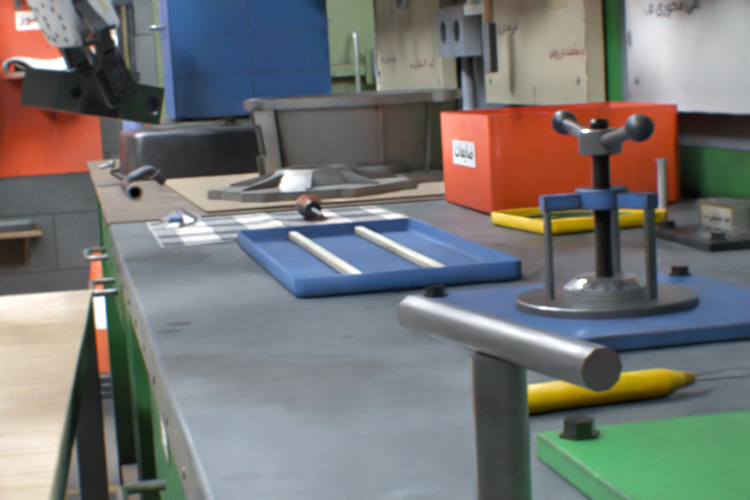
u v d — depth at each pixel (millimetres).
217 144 2420
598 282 890
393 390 745
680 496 503
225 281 1171
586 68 1875
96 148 4987
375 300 1035
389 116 2030
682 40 1579
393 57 2944
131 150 2404
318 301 1044
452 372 780
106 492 2095
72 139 4967
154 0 4978
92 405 2077
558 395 677
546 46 2019
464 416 682
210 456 635
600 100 1884
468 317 427
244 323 969
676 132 1566
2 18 4878
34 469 1133
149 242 1481
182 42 3141
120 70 1378
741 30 1441
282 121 2061
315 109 2028
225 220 1646
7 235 4796
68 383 1451
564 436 587
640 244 1260
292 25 3185
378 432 661
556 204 892
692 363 770
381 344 870
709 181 1587
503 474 415
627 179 1558
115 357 3074
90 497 2092
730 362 768
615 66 1859
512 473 416
